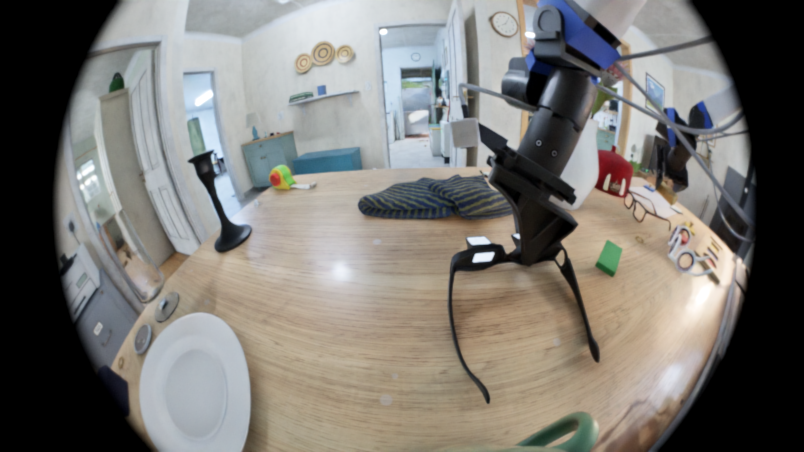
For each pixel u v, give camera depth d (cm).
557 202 33.4
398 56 428.8
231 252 26.5
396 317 17.9
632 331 9.0
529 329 14.5
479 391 10.5
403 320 17.6
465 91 142.1
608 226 25.8
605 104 267.6
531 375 10.5
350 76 212.1
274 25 166.6
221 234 27.5
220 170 415.2
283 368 12.0
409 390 11.3
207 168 22.6
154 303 12.1
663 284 10.6
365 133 248.1
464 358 13.4
